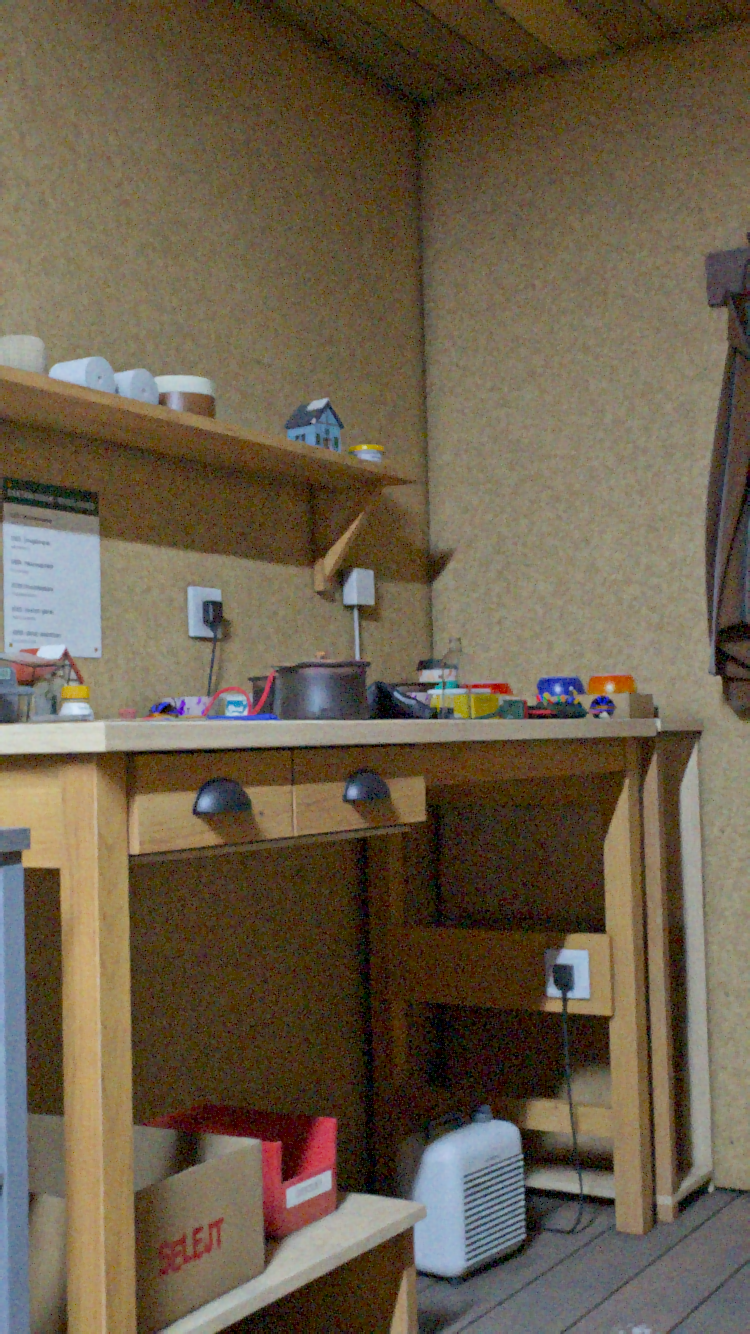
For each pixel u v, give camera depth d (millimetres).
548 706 2681
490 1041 3234
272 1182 2086
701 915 3081
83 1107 1639
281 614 2947
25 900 2348
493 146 3387
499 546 3349
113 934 1657
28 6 2448
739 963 3054
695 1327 2363
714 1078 3072
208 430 2485
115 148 2608
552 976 2876
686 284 3153
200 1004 2687
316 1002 2982
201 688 2732
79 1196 1638
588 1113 2868
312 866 2993
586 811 3212
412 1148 2610
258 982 2830
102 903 1645
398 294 3376
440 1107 3025
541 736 2481
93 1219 1628
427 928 3023
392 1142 3067
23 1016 1535
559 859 3239
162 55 2726
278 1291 1923
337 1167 3015
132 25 2661
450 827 3372
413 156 3461
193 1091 2659
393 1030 3075
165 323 2697
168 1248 1790
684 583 3135
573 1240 2785
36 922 2365
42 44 2471
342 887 3078
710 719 3099
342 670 2056
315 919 2993
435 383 3442
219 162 2852
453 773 2307
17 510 2371
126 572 2579
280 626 2943
